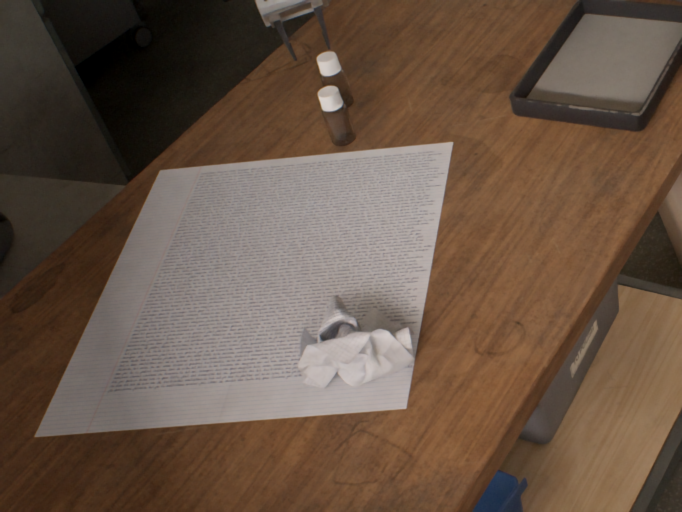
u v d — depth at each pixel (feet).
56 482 4.331
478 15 6.482
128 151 10.970
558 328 4.599
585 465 6.769
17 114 8.840
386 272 4.974
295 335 4.755
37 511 4.239
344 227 5.236
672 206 8.659
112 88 11.861
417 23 6.501
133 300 5.044
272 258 5.138
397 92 6.005
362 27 6.544
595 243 4.946
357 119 5.867
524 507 6.603
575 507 6.560
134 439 4.442
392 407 4.398
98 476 4.327
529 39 6.228
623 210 5.084
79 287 5.157
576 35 6.153
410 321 4.732
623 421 6.977
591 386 7.214
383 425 4.338
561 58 6.005
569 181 5.282
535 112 5.632
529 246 4.985
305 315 4.837
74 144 9.382
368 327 4.700
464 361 4.530
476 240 5.057
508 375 4.447
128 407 4.570
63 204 6.375
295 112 5.985
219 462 4.304
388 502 4.072
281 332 4.779
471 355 4.549
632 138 5.463
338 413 4.409
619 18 6.226
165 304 4.998
